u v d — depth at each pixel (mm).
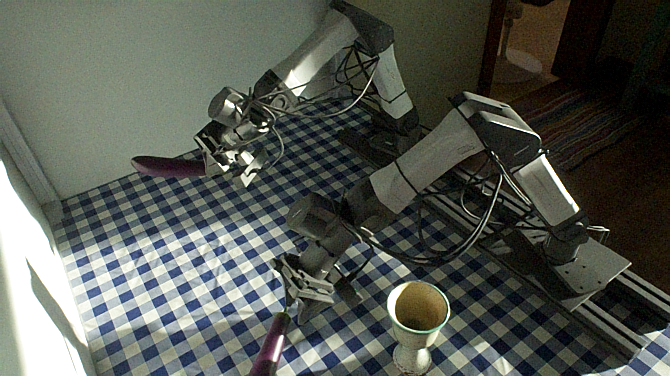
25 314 597
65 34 1078
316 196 766
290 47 1432
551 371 837
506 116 734
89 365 850
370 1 1809
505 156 717
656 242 1969
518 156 722
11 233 733
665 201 2150
